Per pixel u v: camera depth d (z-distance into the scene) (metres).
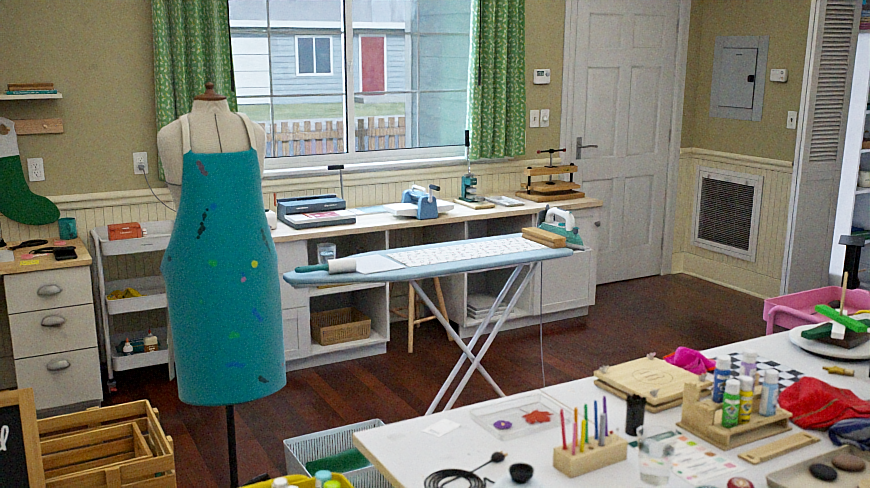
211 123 2.646
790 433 1.806
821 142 4.998
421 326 5.069
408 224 4.426
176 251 2.654
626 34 5.571
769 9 5.358
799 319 2.851
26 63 3.902
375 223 4.386
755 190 5.606
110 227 3.981
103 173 4.171
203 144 2.619
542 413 1.891
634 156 5.838
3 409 2.328
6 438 2.322
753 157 5.577
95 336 3.781
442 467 1.659
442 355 4.596
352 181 4.823
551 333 4.950
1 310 4.081
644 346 4.740
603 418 1.643
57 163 4.059
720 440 1.745
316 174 4.705
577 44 5.396
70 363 3.752
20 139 3.959
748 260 5.723
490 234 5.295
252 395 2.720
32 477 2.334
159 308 4.454
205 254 2.630
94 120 4.097
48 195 4.071
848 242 4.481
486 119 5.070
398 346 4.731
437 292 4.754
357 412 3.883
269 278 2.772
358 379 4.264
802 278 5.205
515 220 5.021
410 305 4.624
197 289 2.647
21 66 3.894
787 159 5.368
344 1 4.632
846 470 1.636
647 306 5.465
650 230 6.075
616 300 5.592
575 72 5.437
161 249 3.979
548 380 4.257
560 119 5.458
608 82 5.590
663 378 2.008
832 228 5.178
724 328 5.044
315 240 4.768
